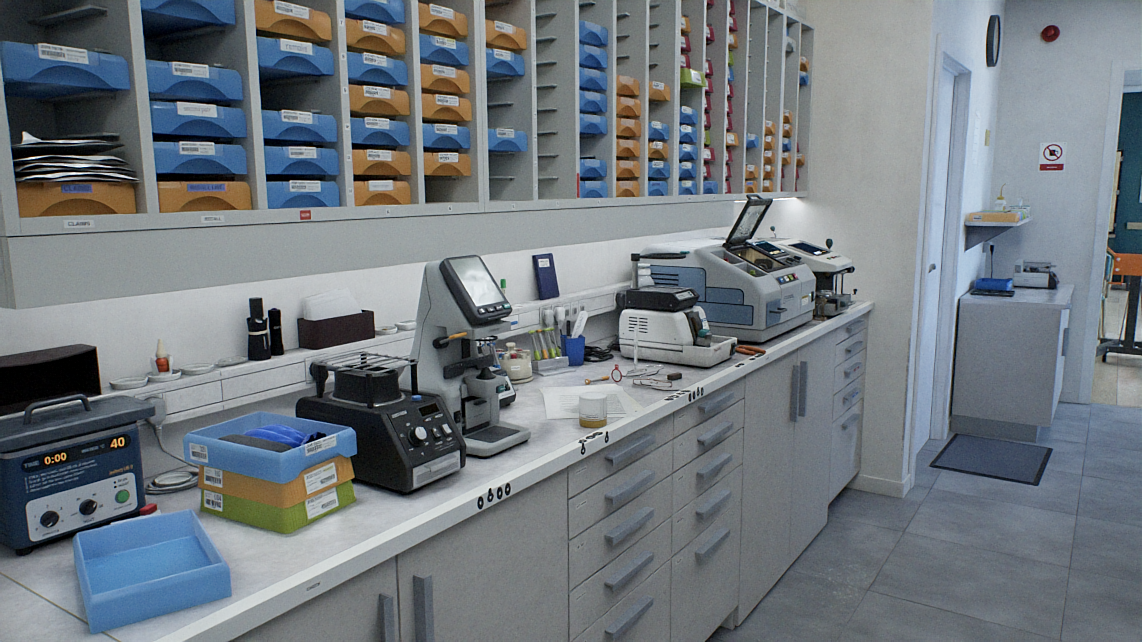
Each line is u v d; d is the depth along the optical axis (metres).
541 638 1.700
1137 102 10.790
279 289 1.780
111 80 1.188
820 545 3.336
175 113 1.278
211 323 1.651
